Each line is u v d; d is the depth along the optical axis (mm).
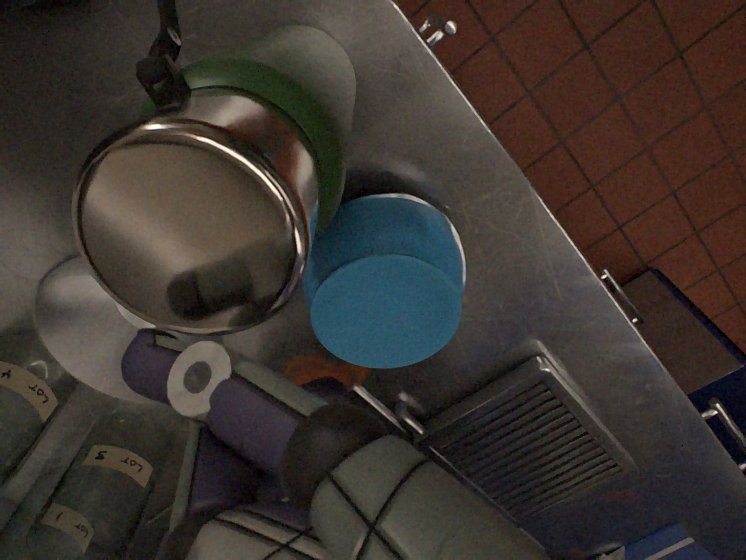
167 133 114
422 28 552
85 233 126
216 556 80
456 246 341
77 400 484
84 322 385
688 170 1265
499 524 78
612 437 489
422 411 490
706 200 1305
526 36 1112
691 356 1126
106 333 397
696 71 1147
